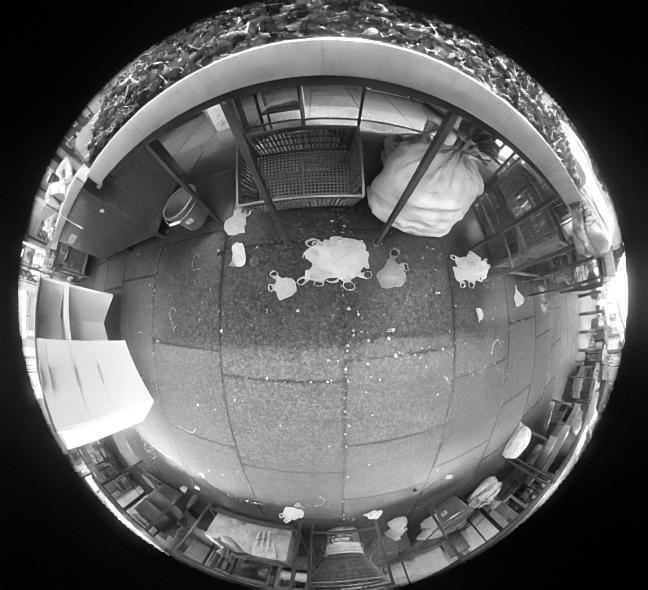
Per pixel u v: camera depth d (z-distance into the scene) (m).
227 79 0.080
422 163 0.309
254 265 0.802
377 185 0.654
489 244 0.815
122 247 0.741
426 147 0.424
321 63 0.081
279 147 0.656
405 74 0.080
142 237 0.735
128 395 0.500
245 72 0.077
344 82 0.129
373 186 0.677
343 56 0.066
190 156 1.043
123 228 0.554
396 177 0.528
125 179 0.372
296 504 0.559
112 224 0.462
